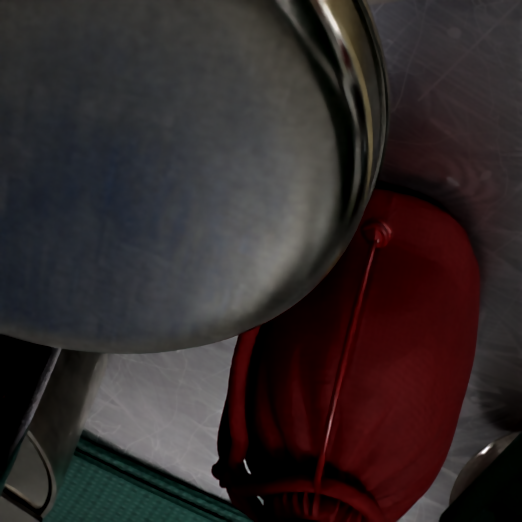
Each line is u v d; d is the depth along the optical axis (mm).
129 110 94
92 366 363
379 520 279
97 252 108
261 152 94
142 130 95
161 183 99
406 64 265
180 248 104
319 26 85
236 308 109
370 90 92
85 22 88
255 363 291
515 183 283
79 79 92
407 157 286
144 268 108
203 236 102
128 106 93
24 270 112
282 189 96
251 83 88
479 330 326
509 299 314
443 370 281
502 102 266
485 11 249
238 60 87
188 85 90
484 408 352
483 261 306
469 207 293
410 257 285
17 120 97
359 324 274
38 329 119
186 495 428
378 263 283
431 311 280
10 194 104
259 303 108
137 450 417
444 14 253
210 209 100
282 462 286
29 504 363
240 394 286
